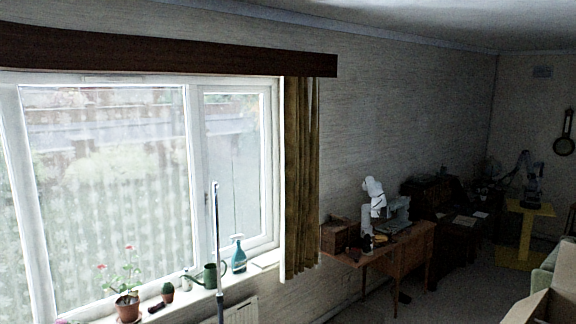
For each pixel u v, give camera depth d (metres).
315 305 3.296
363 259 2.934
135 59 1.681
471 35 3.612
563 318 2.122
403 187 3.978
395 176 3.913
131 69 1.676
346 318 3.271
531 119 5.187
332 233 2.955
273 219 2.948
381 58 3.381
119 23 1.816
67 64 1.499
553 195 5.154
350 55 3.069
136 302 2.054
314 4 2.243
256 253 2.869
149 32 1.923
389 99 3.587
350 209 3.434
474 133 5.231
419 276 4.028
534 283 2.264
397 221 3.663
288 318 3.067
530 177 4.473
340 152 3.188
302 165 2.596
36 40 1.420
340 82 3.036
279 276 2.907
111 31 1.797
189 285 2.380
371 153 3.526
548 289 2.123
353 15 2.598
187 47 1.843
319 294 3.311
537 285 2.254
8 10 1.537
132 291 2.033
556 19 2.564
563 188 5.060
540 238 5.336
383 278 4.056
